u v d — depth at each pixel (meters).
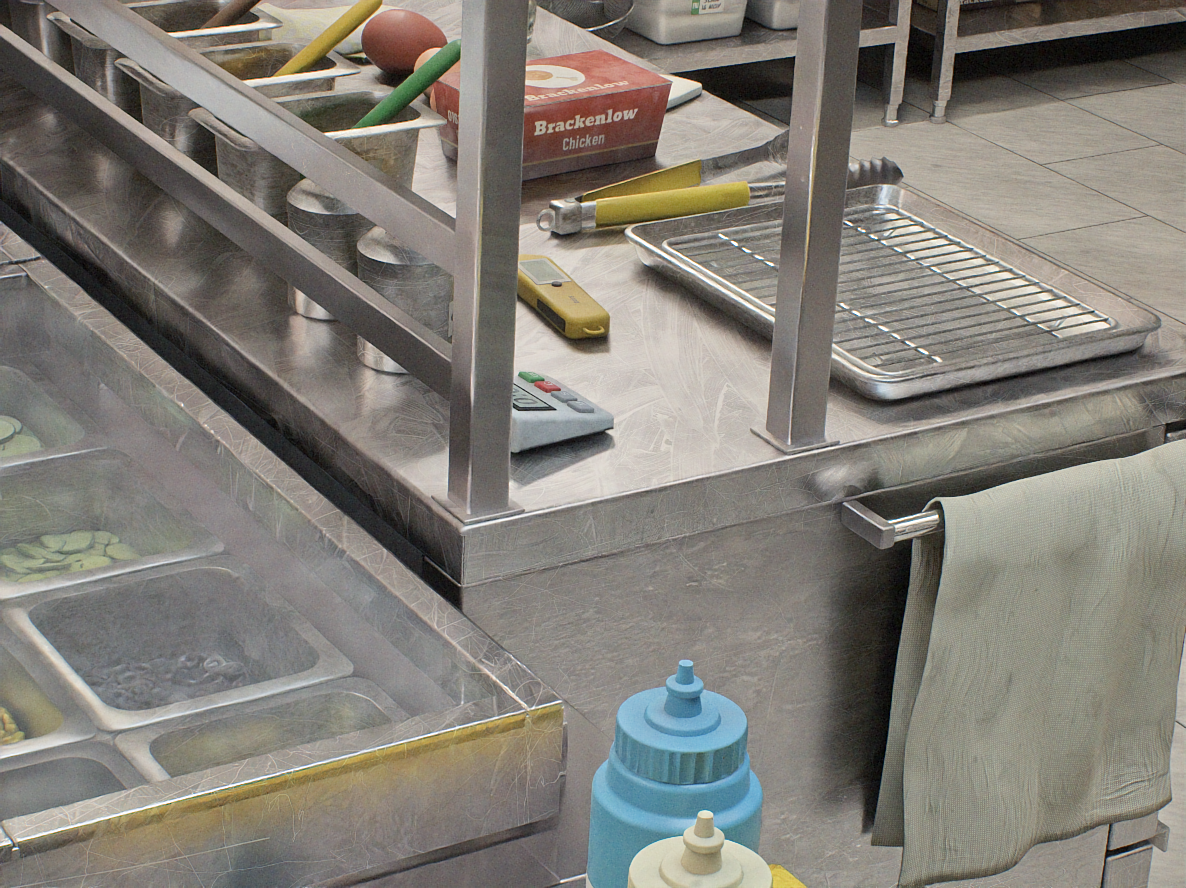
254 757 1.476
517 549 1.838
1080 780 2.108
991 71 5.914
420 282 1.997
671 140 2.529
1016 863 2.108
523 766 1.547
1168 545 2.063
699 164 2.402
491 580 1.837
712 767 1.251
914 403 2.024
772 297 2.194
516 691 1.551
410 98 2.249
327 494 1.971
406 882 1.514
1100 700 2.075
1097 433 2.080
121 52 2.191
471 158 1.733
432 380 1.847
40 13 2.496
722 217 2.294
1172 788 3.337
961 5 5.673
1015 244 2.256
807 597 1.989
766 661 1.991
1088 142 5.517
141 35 2.151
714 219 2.291
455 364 1.798
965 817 2.066
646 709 1.270
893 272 2.209
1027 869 2.223
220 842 1.459
